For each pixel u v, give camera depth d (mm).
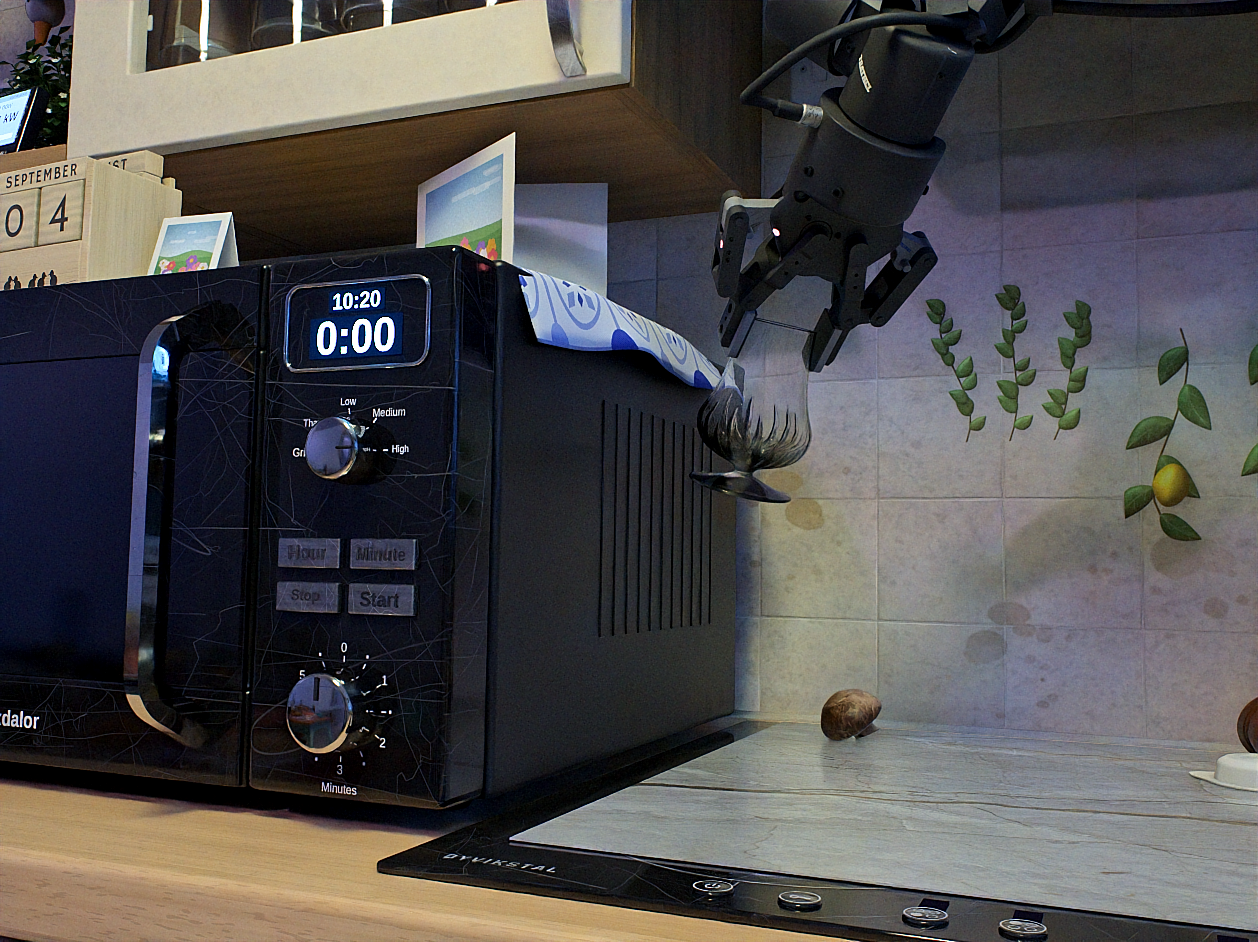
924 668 982
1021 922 431
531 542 645
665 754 801
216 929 488
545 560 660
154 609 588
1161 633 914
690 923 445
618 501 751
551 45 807
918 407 1001
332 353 608
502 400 619
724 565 943
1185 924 437
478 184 863
